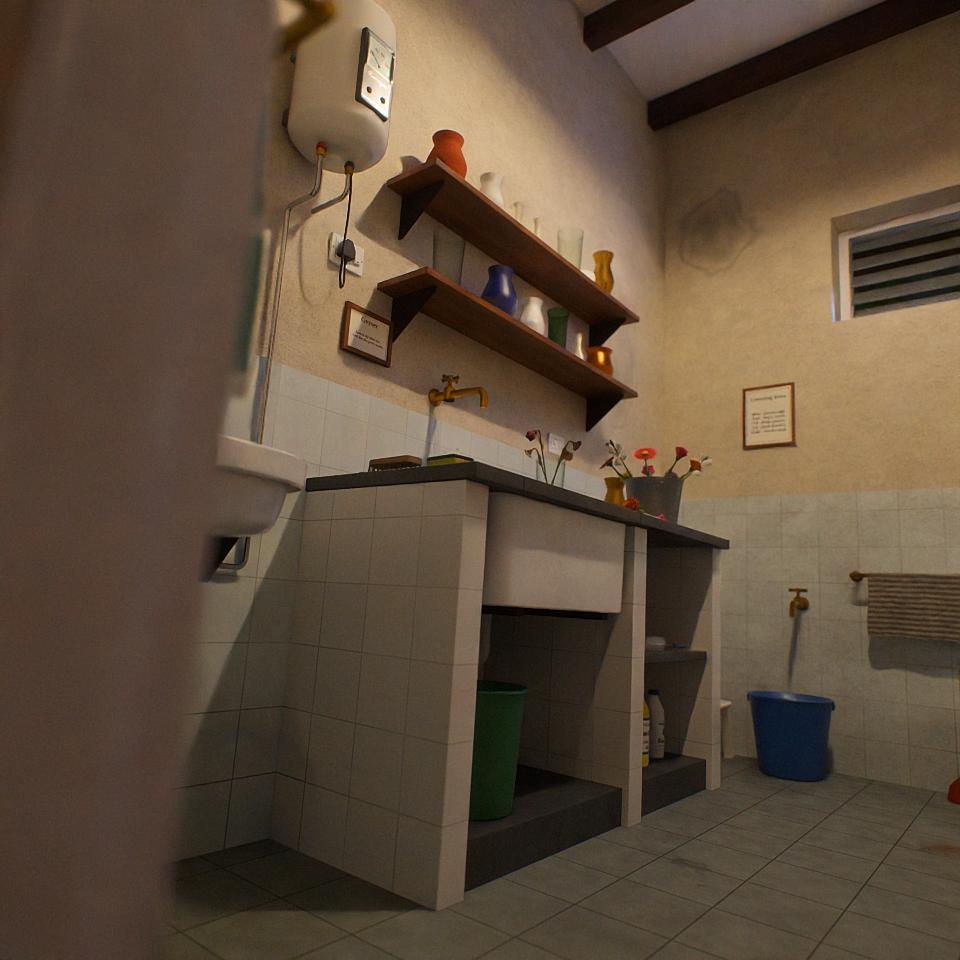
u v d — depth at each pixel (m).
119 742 0.298
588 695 2.037
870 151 3.130
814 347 3.130
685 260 3.611
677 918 1.340
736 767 2.756
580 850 1.686
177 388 0.329
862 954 1.241
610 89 3.311
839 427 3.005
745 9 3.060
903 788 2.575
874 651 2.769
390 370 2.053
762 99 3.503
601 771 1.971
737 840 1.840
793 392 3.137
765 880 1.567
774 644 3.004
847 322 3.061
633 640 1.987
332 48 1.674
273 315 1.716
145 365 0.305
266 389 1.683
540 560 1.660
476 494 1.473
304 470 1.322
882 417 2.908
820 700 2.780
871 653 2.774
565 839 1.689
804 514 3.023
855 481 2.928
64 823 0.269
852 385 3.002
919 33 3.089
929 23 3.071
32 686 0.264
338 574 1.645
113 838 0.294
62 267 0.281
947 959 1.243
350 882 1.410
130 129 0.307
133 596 0.307
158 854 0.308
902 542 2.776
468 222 2.256
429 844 1.341
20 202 0.292
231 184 0.358
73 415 0.281
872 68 3.190
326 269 1.888
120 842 0.296
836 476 2.977
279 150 1.791
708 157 3.635
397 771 1.424
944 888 1.589
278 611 1.694
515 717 1.610
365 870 1.430
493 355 2.454
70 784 0.272
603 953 1.184
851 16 3.049
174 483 0.325
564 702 2.082
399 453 2.049
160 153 0.317
